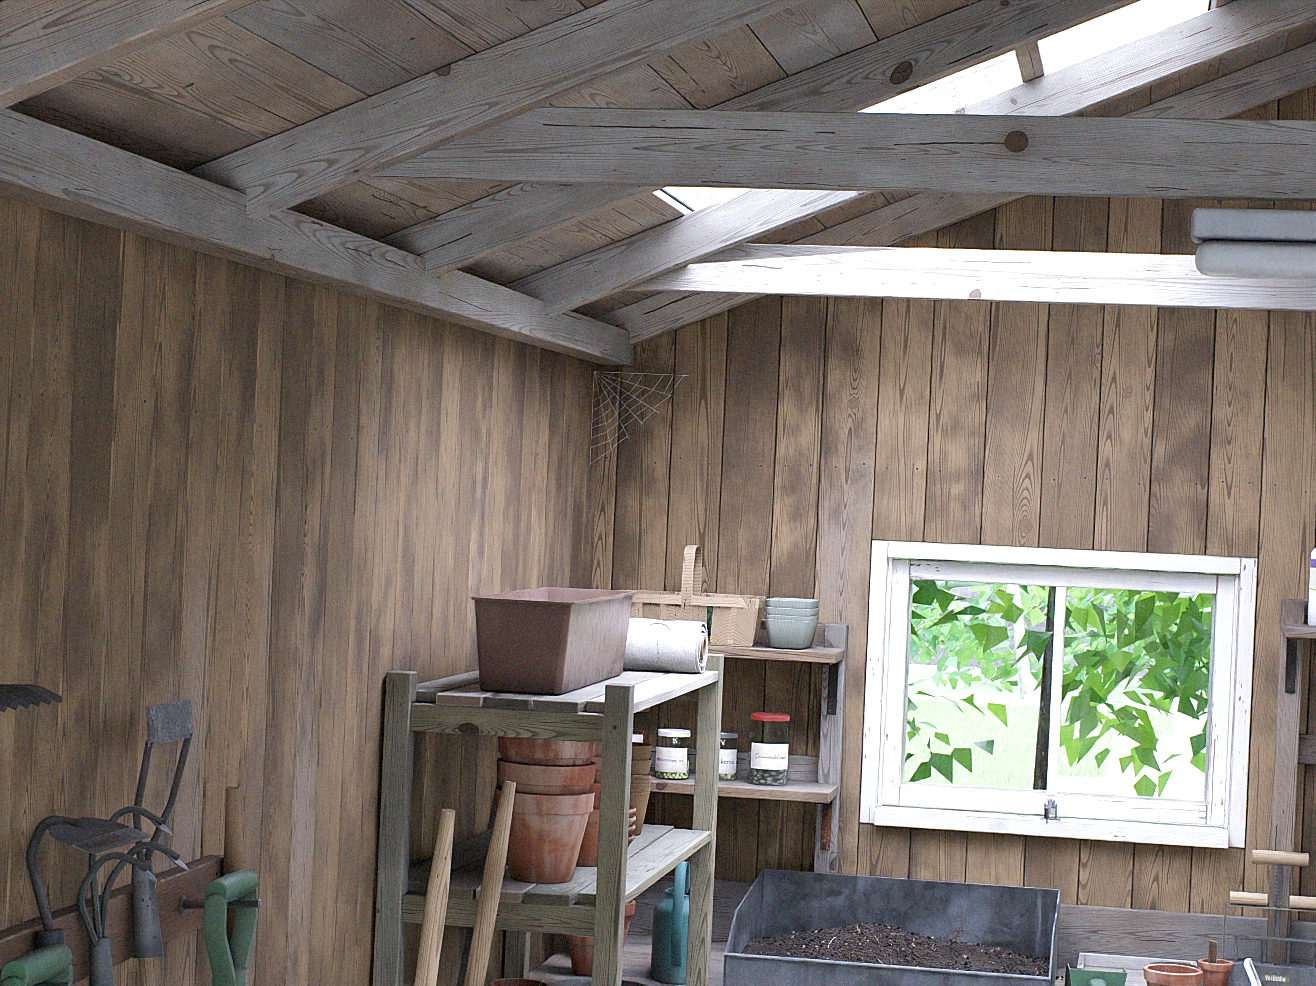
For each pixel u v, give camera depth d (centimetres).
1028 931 547.6
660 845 474.1
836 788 553.2
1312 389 546.1
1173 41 465.4
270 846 365.5
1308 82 541.4
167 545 321.6
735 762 554.6
